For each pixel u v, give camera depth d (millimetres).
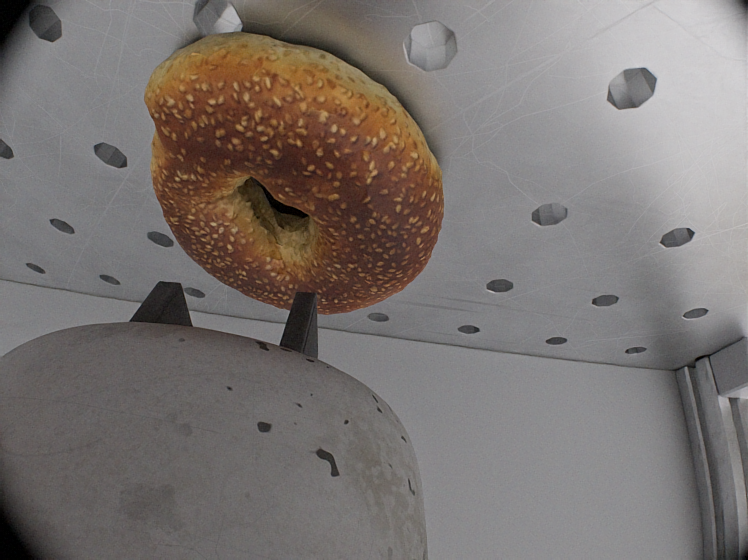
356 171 94
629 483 211
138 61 98
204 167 101
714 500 198
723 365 211
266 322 240
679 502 207
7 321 219
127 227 168
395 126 94
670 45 82
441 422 220
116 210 157
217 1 95
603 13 79
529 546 191
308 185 99
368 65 96
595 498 206
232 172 102
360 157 93
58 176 141
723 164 107
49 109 113
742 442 202
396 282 129
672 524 200
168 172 104
